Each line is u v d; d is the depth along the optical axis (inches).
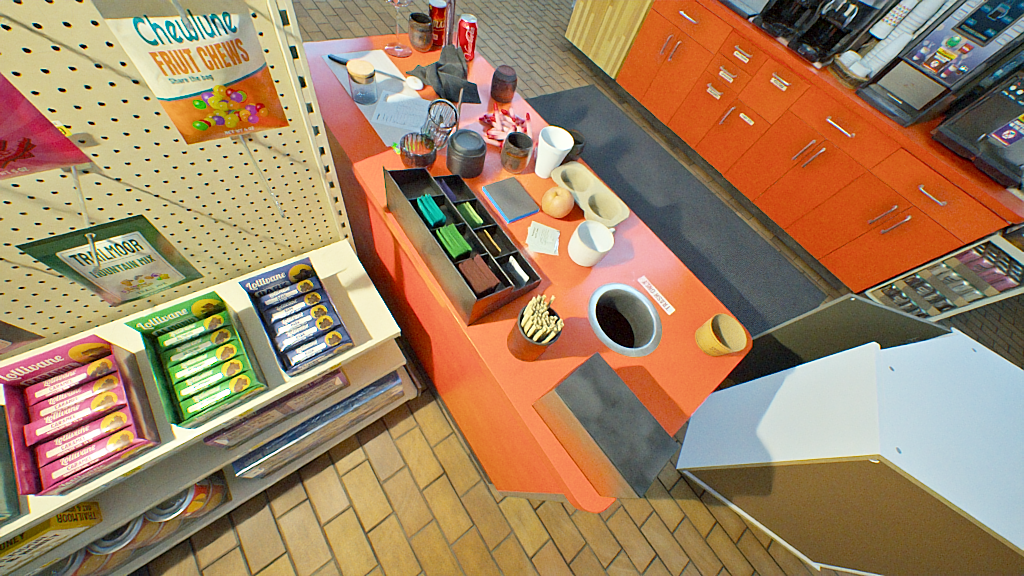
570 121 105.13
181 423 26.06
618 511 53.77
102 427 24.89
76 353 25.63
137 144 21.86
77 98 18.75
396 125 36.39
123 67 18.88
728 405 57.35
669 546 52.96
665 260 35.73
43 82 17.60
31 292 24.85
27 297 24.95
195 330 29.46
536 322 21.79
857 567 49.83
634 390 27.43
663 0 95.68
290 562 42.28
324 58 39.26
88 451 24.07
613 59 114.13
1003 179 65.02
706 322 30.63
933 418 37.05
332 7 106.45
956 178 67.86
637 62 108.35
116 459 24.62
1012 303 112.46
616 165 99.26
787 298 87.68
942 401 38.65
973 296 76.27
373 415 47.30
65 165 15.62
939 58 66.71
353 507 46.40
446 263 24.51
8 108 13.22
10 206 20.55
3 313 24.83
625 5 104.12
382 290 55.04
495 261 26.47
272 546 42.63
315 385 33.56
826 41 82.29
